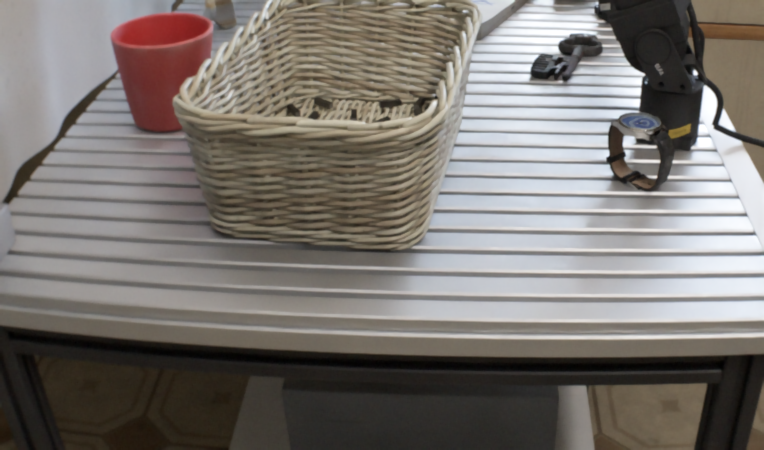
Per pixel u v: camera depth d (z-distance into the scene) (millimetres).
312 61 968
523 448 1340
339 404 1294
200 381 1855
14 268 677
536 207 811
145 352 683
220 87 779
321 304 670
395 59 966
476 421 1314
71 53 945
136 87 881
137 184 820
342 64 971
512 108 995
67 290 658
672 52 869
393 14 957
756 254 762
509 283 707
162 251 718
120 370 1856
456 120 876
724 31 1766
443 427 1317
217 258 715
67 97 942
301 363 689
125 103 972
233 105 801
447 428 1318
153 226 751
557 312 676
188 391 1822
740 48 1784
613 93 1043
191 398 1804
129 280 680
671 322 672
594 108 1011
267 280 693
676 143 920
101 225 746
